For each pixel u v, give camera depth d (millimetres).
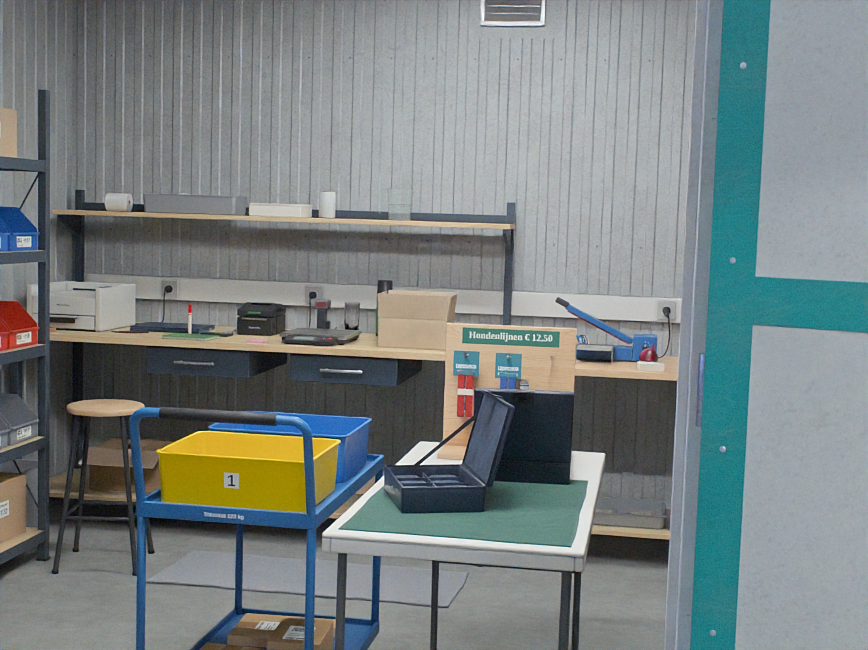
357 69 5819
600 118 5648
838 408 1364
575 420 5783
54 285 5762
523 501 3186
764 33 1377
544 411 3326
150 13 5977
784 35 1367
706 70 1491
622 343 5714
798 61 1361
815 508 1384
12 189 5563
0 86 5421
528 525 2939
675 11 5550
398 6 5759
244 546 5386
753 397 1411
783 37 1368
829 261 1359
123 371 6163
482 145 5747
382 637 4287
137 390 6153
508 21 5663
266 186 5952
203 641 3667
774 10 1371
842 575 1374
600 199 5680
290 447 3447
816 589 1390
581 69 5644
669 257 5643
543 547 2751
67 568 4981
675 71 5569
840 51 1338
